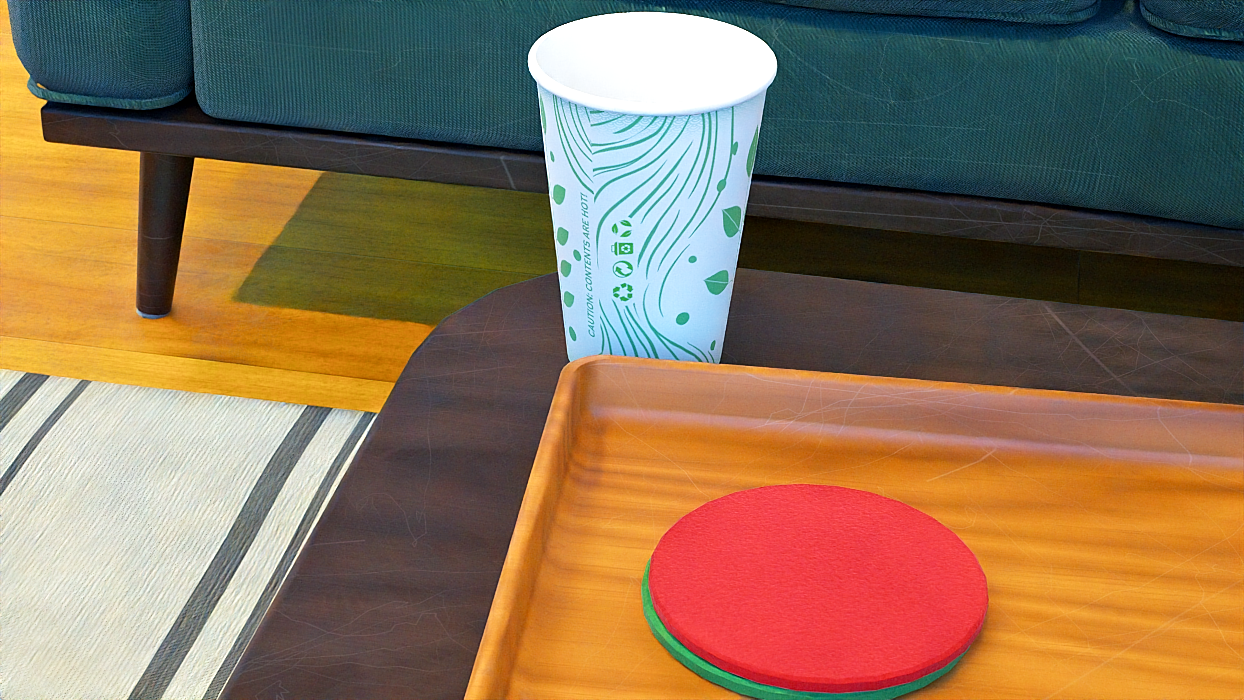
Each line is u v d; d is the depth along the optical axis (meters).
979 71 1.358
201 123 1.489
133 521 1.379
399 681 0.610
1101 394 0.696
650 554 0.655
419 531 0.673
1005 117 1.369
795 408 0.708
